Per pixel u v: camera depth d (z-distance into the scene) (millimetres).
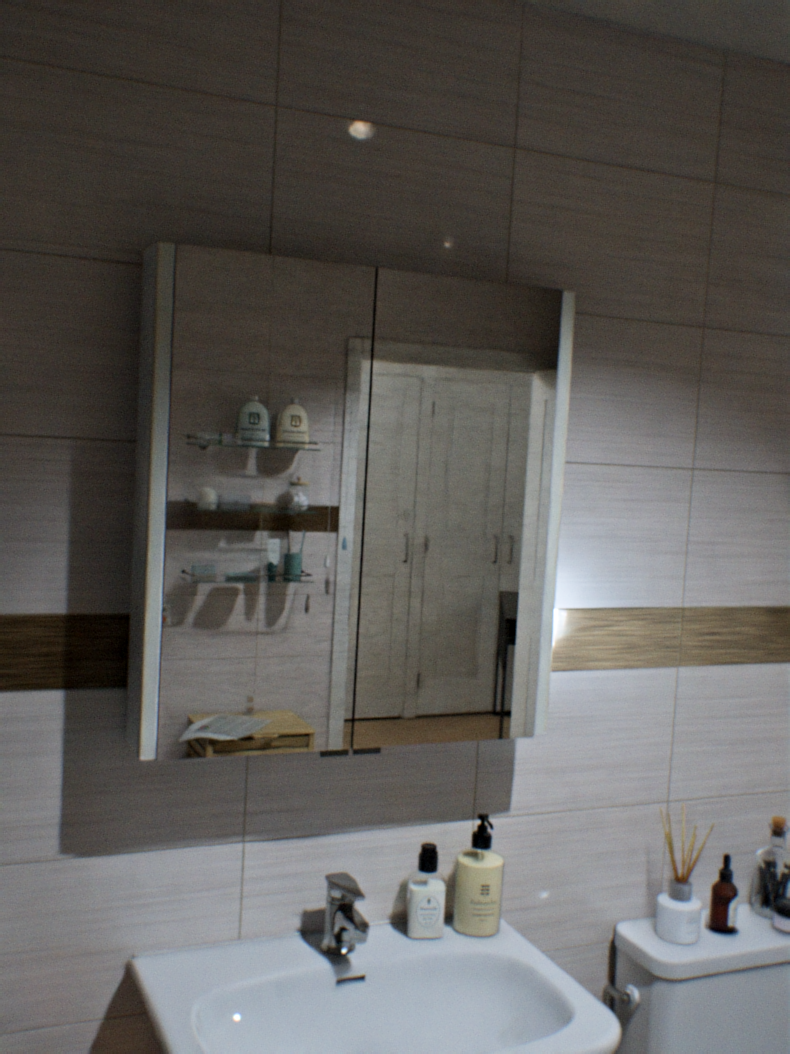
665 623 2027
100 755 1647
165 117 1597
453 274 1797
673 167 1941
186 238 1625
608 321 1919
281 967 1683
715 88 1960
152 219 1604
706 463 2029
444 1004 1746
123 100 1573
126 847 1676
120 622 1640
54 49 1532
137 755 1574
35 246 1546
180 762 1696
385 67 1719
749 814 2147
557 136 1847
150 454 1532
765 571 2106
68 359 1577
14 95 1517
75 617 1614
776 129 2019
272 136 1660
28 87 1523
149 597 1548
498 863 1833
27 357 1555
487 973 1766
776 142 2022
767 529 2099
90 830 1652
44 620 1598
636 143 1907
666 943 1960
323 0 1672
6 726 1591
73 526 1601
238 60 1631
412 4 1727
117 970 1688
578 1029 1551
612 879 2034
